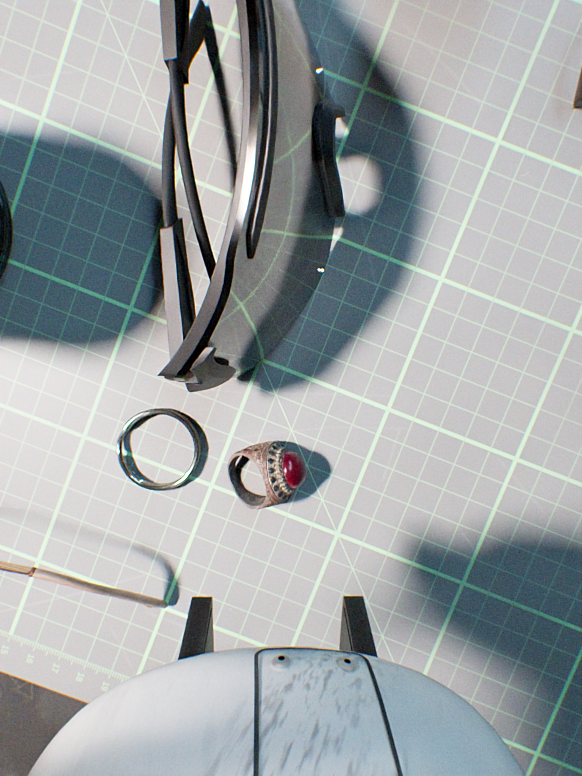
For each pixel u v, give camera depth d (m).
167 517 0.186
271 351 0.181
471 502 0.185
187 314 0.156
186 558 0.187
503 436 0.183
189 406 0.183
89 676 0.191
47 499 0.186
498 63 0.173
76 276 0.180
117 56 0.174
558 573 0.186
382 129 0.175
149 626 0.190
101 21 0.174
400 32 0.173
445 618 0.188
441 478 0.184
